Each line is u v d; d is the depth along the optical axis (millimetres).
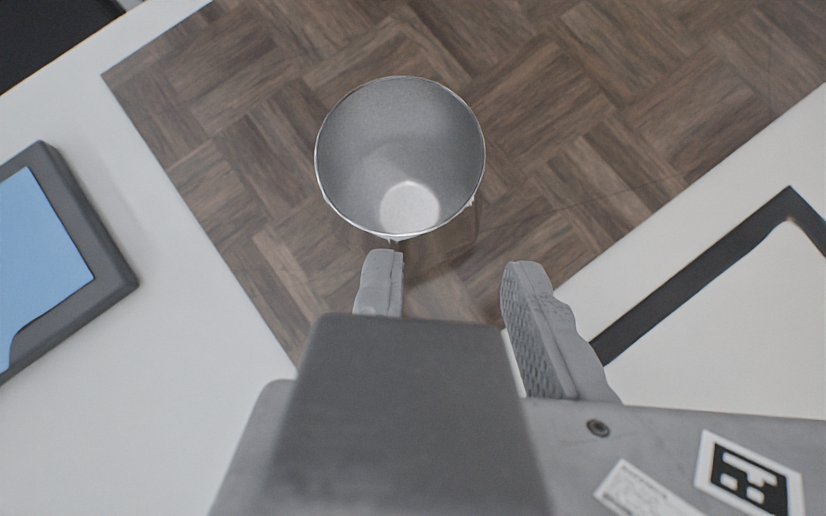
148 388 265
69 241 268
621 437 81
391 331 69
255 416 79
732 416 88
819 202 264
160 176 290
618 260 264
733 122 273
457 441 51
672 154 272
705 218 266
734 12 287
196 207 282
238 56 300
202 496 252
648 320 256
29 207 274
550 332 126
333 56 296
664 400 249
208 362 266
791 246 261
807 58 279
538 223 268
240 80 297
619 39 288
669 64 283
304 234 275
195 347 268
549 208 270
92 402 265
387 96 204
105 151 295
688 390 249
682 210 268
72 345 272
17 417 266
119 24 313
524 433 53
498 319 259
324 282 268
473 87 287
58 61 310
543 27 292
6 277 266
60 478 258
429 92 197
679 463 77
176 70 300
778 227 263
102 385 267
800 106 276
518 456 50
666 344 254
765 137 273
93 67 307
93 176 292
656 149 273
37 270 266
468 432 53
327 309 265
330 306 266
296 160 284
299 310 266
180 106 295
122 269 268
